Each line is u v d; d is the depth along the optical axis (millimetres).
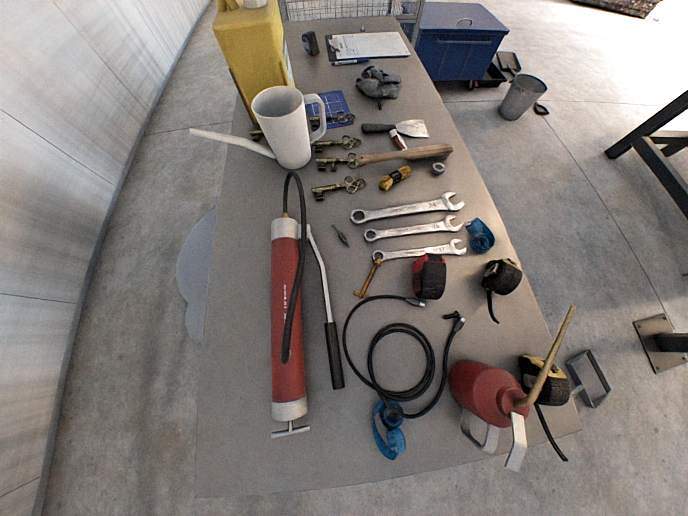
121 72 1591
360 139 582
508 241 459
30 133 980
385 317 399
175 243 1383
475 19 1573
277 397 305
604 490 840
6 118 868
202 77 2167
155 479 888
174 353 1119
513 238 1382
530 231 1402
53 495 828
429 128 599
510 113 1800
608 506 812
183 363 1100
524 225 1420
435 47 1619
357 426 332
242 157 560
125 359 1101
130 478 883
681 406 956
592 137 1790
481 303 407
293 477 304
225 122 1856
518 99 1669
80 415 980
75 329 1149
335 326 378
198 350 1128
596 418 967
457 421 332
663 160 1330
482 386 275
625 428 938
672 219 1444
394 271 434
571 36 2679
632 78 2287
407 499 873
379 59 750
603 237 1382
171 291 1256
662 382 1011
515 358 367
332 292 418
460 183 521
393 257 438
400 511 855
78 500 828
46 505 810
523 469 901
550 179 1582
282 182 525
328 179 527
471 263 439
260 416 337
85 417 978
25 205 958
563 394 288
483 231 464
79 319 1181
